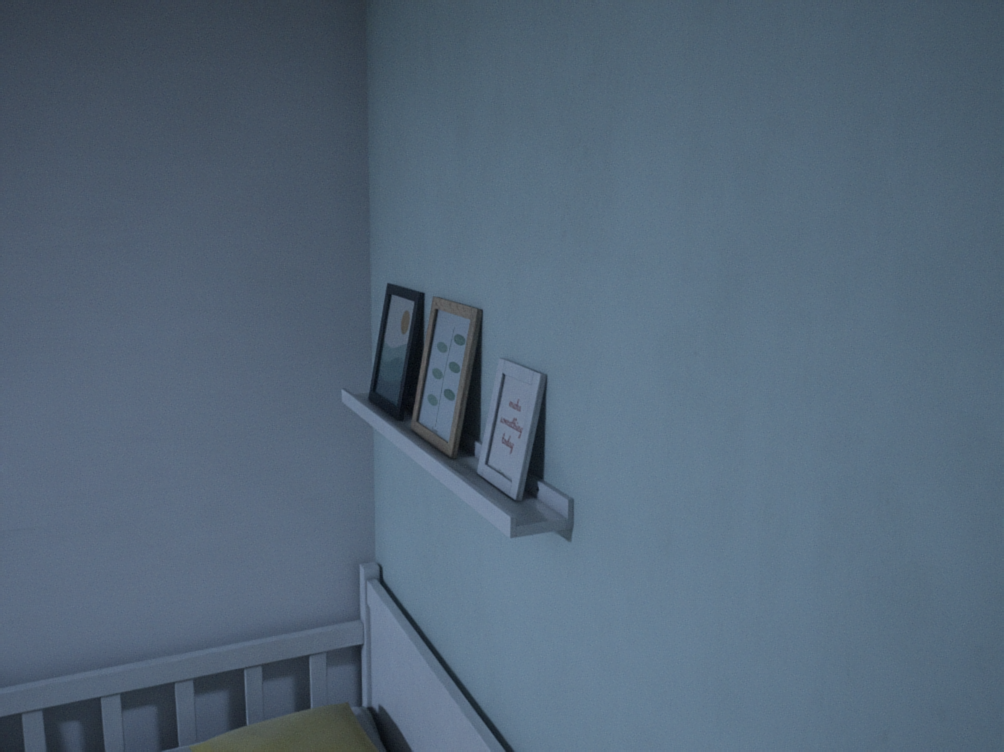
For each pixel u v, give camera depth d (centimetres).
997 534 70.8
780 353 92.0
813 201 86.3
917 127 74.9
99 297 202.4
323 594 239.0
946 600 75.6
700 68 100.6
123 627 218.2
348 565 240.6
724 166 98.0
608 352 123.3
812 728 91.6
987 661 72.4
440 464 157.7
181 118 202.8
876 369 80.7
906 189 76.3
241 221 212.5
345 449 234.1
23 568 206.1
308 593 237.1
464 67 162.6
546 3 132.5
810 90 85.6
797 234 88.6
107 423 208.0
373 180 220.0
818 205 85.7
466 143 164.3
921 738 79.0
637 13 111.2
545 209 137.5
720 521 103.1
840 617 86.9
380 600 224.1
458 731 177.4
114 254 202.1
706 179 101.0
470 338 163.5
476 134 159.8
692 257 104.4
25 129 190.3
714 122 99.0
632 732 124.7
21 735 212.7
